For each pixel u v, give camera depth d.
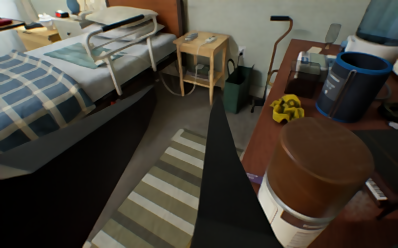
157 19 1.943
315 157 0.134
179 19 1.823
